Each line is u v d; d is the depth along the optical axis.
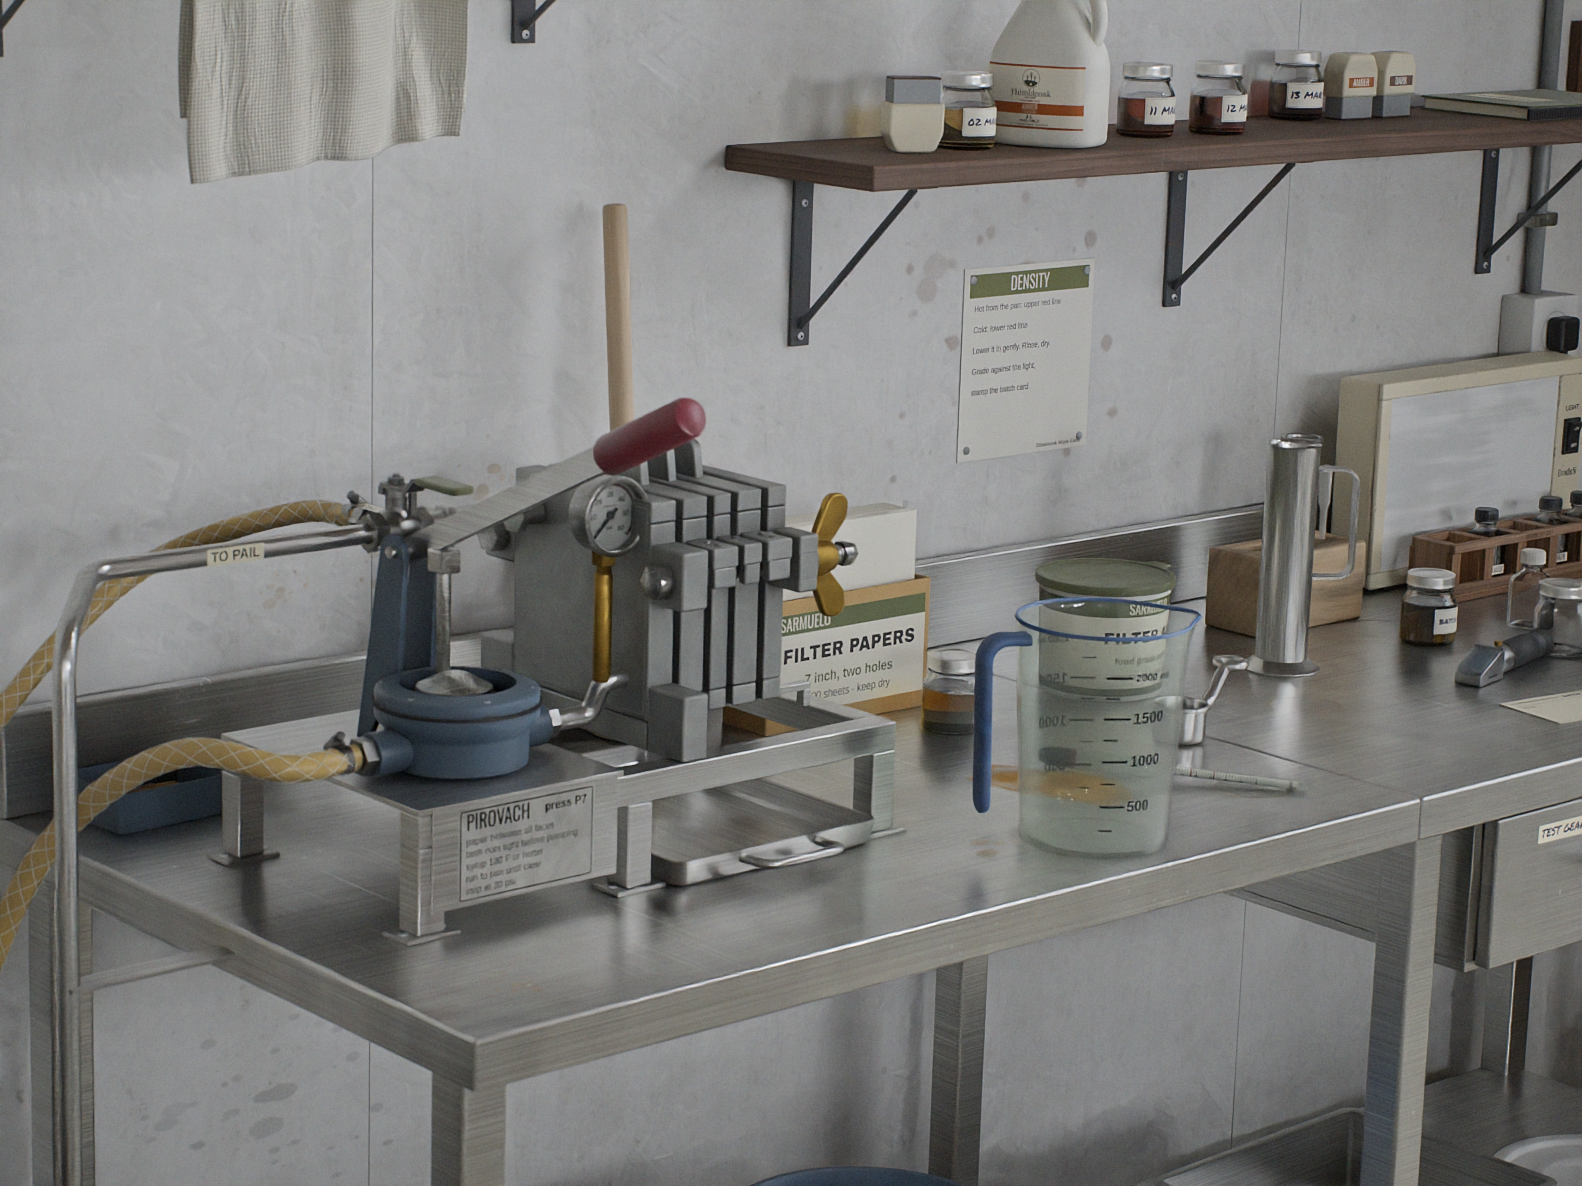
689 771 2.784
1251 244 3.861
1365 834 3.059
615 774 2.733
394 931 2.645
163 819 2.899
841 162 3.214
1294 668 3.525
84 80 2.872
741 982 2.593
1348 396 3.892
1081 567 3.458
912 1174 3.267
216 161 2.722
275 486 3.069
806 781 3.095
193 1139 3.141
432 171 3.117
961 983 3.641
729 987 2.586
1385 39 3.947
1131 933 3.944
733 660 2.857
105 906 2.798
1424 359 4.100
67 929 2.561
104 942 3.040
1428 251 4.068
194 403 2.998
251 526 2.855
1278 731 3.312
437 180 3.123
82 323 2.912
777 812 2.984
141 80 2.907
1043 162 3.325
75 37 2.859
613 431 2.527
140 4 2.893
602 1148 3.471
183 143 2.944
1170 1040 4.024
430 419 3.166
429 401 3.162
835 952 2.653
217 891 2.740
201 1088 3.136
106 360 2.934
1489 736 3.319
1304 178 3.899
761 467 3.443
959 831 2.960
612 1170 3.485
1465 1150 3.725
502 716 2.681
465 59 2.865
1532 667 3.592
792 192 3.403
